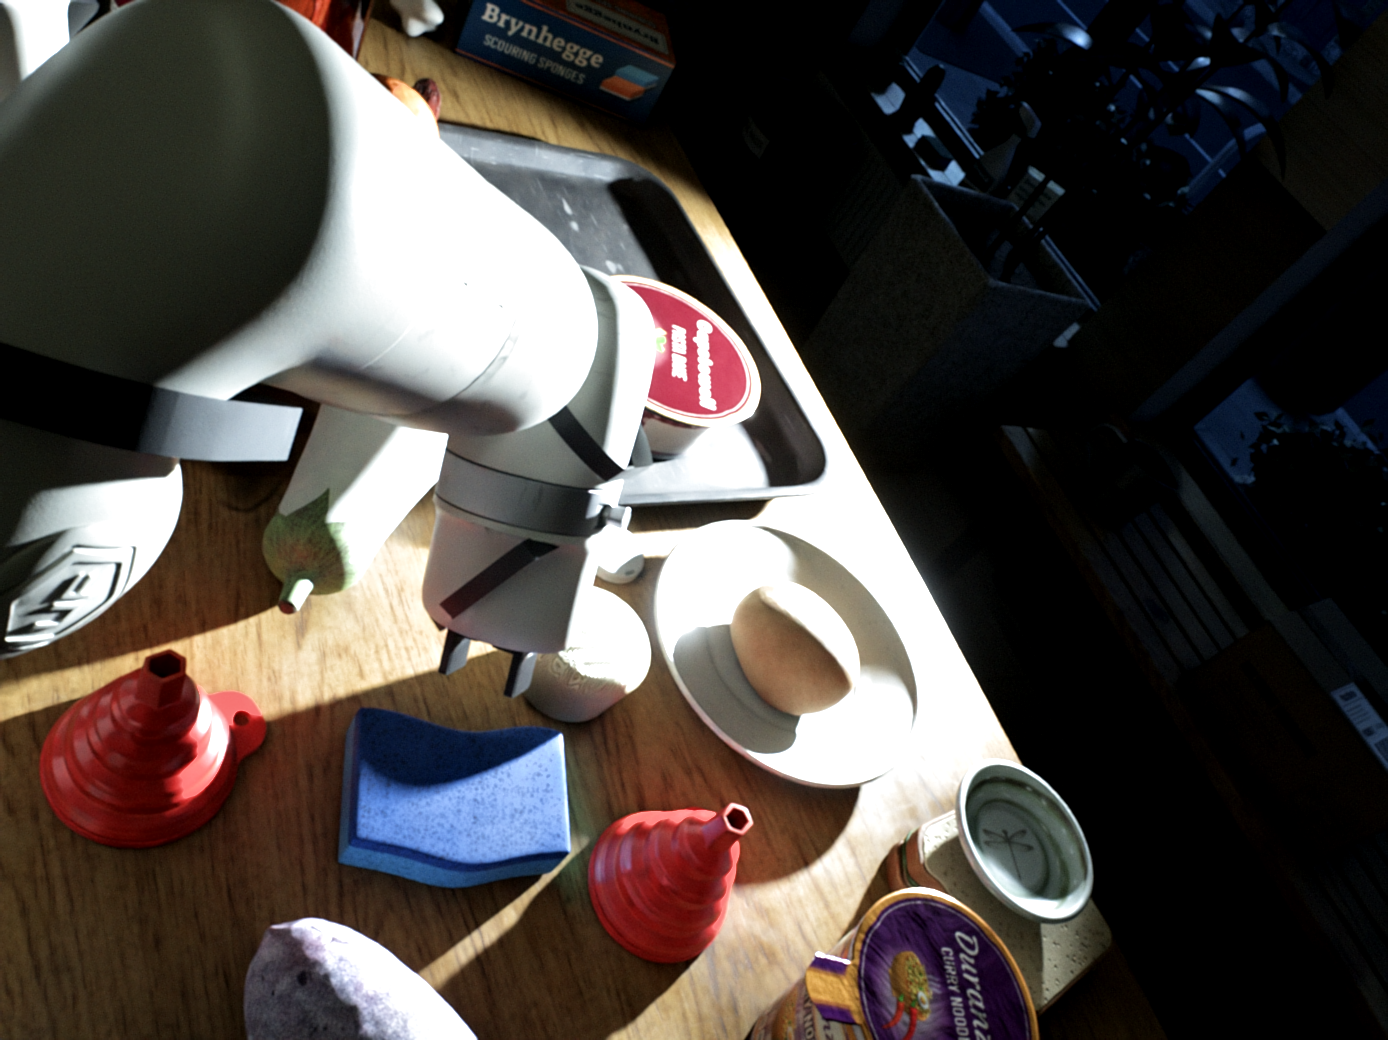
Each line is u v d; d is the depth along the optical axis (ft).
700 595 2.111
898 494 8.473
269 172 0.636
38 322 0.616
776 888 1.803
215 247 0.632
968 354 7.437
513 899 1.565
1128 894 6.875
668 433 2.236
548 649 1.467
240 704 1.531
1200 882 7.163
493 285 0.912
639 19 3.235
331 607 1.722
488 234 0.895
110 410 0.636
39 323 0.616
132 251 0.616
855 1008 1.325
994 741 2.318
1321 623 5.843
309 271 0.679
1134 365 7.581
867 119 9.787
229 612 1.628
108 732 1.288
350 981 1.191
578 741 1.794
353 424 1.715
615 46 3.094
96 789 1.305
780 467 2.541
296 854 1.453
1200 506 7.362
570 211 2.797
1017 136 8.414
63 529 0.693
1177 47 6.325
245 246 0.641
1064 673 7.201
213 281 0.640
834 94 9.772
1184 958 6.756
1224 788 5.627
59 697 1.426
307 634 1.671
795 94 9.404
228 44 0.633
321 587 1.645
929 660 2.381
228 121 0.624
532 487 1.362
